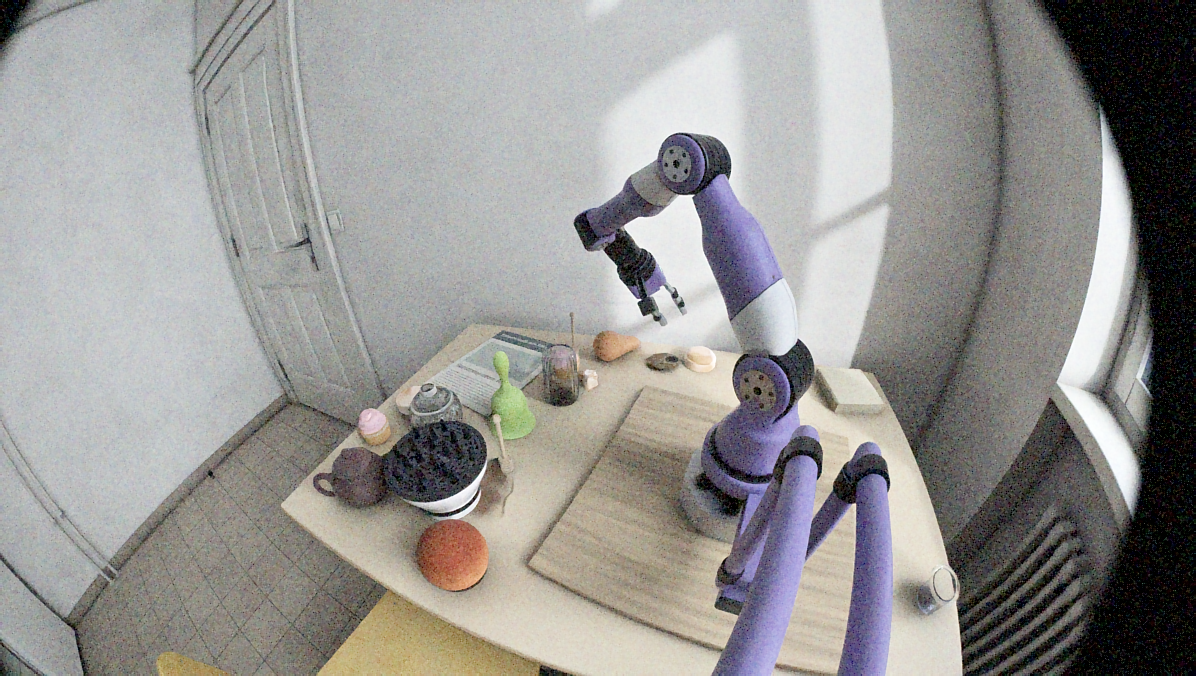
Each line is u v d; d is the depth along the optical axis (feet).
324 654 2.616
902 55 0.842
